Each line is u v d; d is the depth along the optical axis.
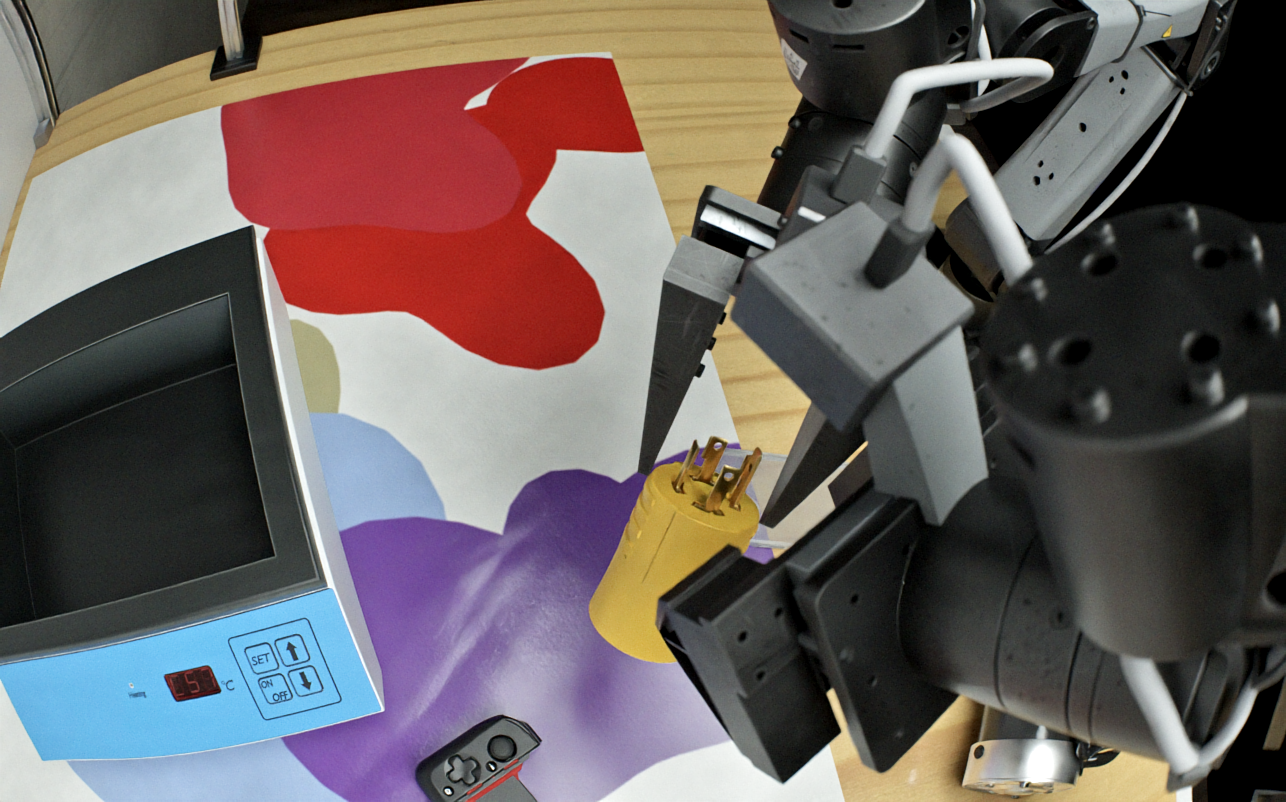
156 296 0.473
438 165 0.713
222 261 0.493
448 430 0.595
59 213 0.633
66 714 0.353
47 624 0.352
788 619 0.196
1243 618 0.100
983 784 0.474
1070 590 0.124
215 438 0.523
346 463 0.570
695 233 0.341
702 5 0.891
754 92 0.823
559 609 0.545
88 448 0.498
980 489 0.195
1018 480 0.195
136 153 0.680
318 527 0.439
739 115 0.801
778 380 0.657
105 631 0.365
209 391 0.538
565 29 0.833
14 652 0.330
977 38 0.271
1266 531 0.087
